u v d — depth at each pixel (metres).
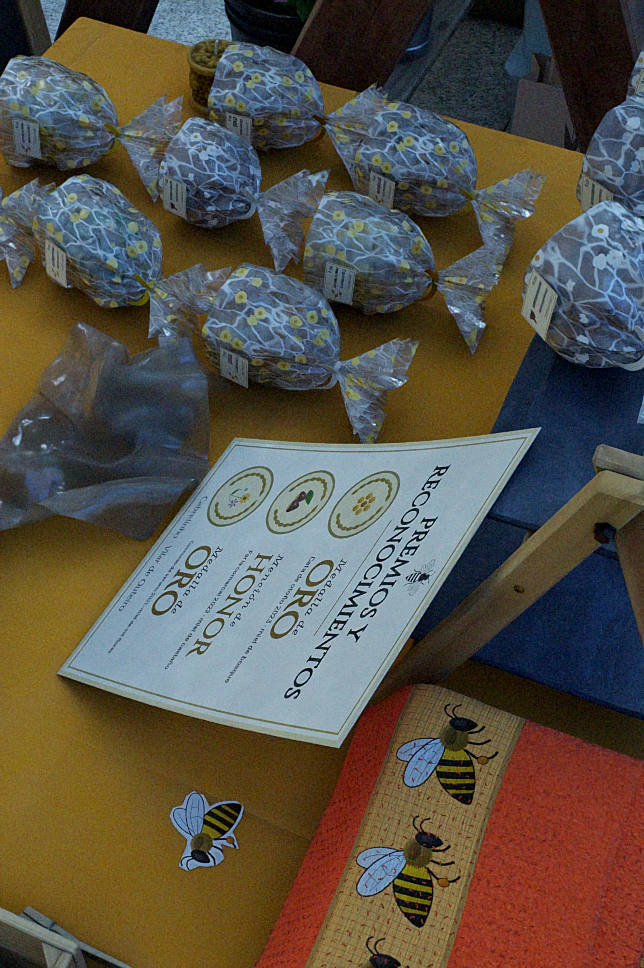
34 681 0.882
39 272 1.127
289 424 1.024
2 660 0.891
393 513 0.780
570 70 1.498
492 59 2.635
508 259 1.144
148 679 0.822
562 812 0.727
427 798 0.732
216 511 0.914
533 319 0.754
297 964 0.678
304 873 0.746
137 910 0.787
